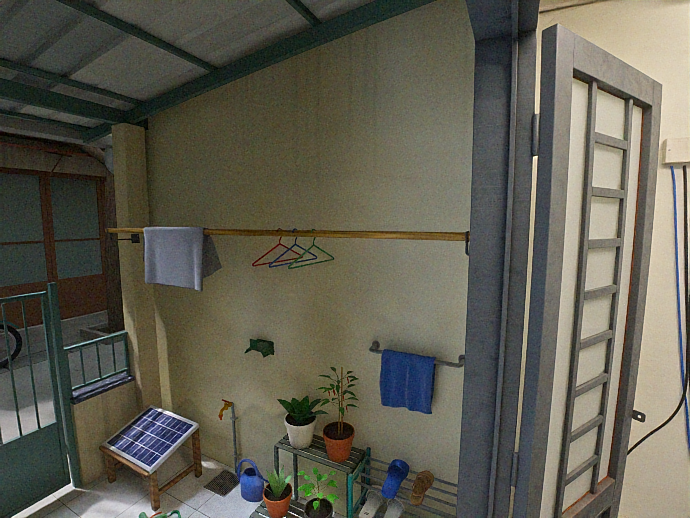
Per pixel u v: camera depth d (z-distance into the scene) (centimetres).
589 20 129.9
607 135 93.5
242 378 235.0
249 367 230.9
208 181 231.2
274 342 218.6
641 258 110.7
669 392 129.8
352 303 190.4
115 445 225.4
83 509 207.1
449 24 153.5
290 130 197.6
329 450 183.4
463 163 157.0
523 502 90.0
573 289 94.9
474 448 96.6
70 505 209.6
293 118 195.9
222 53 189.6
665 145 121.6
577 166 90.1
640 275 111.3
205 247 186.3
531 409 87.1
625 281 112.0
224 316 236.8
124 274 249.5
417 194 168.1
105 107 226.2
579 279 93.6
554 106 78.0
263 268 216.7
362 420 194.9
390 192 174.2
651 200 110.5
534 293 85.1
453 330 166.6
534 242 84.4
